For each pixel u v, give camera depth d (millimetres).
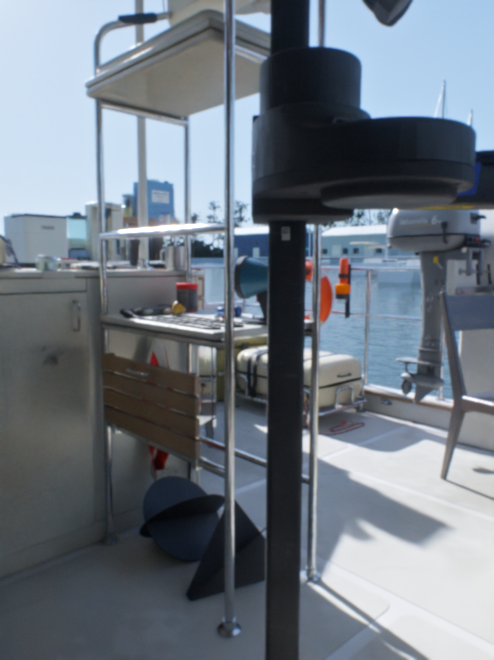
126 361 1595
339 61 408
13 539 1623
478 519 2013
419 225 2576
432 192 375
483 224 2720
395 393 3365
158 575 1640
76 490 1751
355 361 3326
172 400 1436
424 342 2737
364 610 1479
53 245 2891
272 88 420
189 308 1842
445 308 2326
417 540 1857
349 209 475
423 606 1498
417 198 388
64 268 1954
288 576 578
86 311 1718
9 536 1614
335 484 2327
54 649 1324
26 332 1593
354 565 1701
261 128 433
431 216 2530
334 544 1828
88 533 1811
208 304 4173
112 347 1809
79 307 1663
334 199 400
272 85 420
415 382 2779
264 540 1686
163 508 1769
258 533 1693
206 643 1347
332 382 3177
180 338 1430
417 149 356
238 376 3536
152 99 1666
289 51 408
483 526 1959
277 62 414
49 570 1664
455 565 1704
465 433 2834
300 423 558
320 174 384
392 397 3364
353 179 370
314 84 406
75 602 1507
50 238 2876
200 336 1343
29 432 1627
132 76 1467
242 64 1370
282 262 537
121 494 1887
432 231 2531
